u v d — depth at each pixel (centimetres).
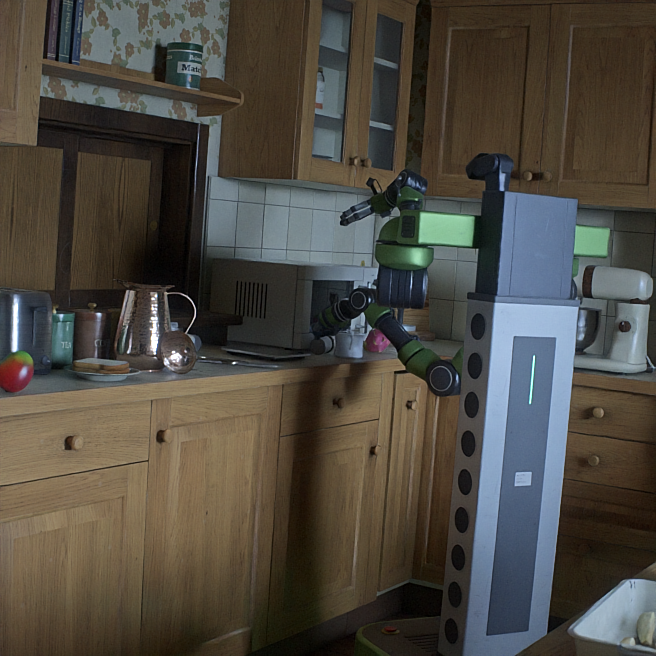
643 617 163.9
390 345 420.0
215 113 373.3
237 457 314.0
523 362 281.8
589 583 373.1
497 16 412.2
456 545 288.0
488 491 281.7
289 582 342.4
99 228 361.8
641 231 418.9
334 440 354.2
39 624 257.5
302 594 348.6
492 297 276.9
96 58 336.8
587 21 395.0
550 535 291.4
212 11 378.1
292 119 373.7
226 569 315.0
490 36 414.3
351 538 369.5
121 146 365.3
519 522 286.5
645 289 372.0
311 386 340.4
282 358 344.2
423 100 463.6
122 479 276.3
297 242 431.5
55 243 343.8
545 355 284.3
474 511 281.6
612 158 392.8
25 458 249.3
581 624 148.9
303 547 346.2
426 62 462.2
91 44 334.4
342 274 384.7
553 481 289.9
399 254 287.5
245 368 320.0
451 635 288.7
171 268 382.7
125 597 281.2
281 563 337.0
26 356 245.9
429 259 290.4
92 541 269.7
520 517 286.4
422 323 456.9
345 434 359.1
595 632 154.2
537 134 406.4
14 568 249.6
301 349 383.2
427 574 403.5
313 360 352.3
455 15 420.8
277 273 372.1
